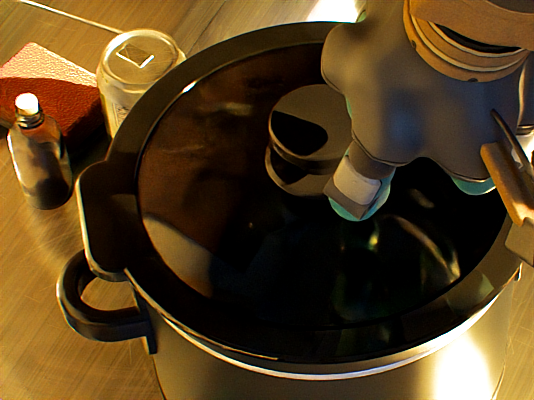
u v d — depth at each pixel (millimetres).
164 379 942
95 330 891
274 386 844
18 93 1163
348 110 802
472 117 680
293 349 802
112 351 1053
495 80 677
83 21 1259
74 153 1157
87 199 866
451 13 623
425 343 810
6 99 1159
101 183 873
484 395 948
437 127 688
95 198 866
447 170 705
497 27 626
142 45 1082
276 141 832
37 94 1162
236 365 840
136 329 895
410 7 630
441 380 875
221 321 813
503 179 683
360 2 1554
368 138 693
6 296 1083
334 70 701
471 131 684
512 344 1057
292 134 834
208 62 933
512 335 1061
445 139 690
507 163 687
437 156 700
